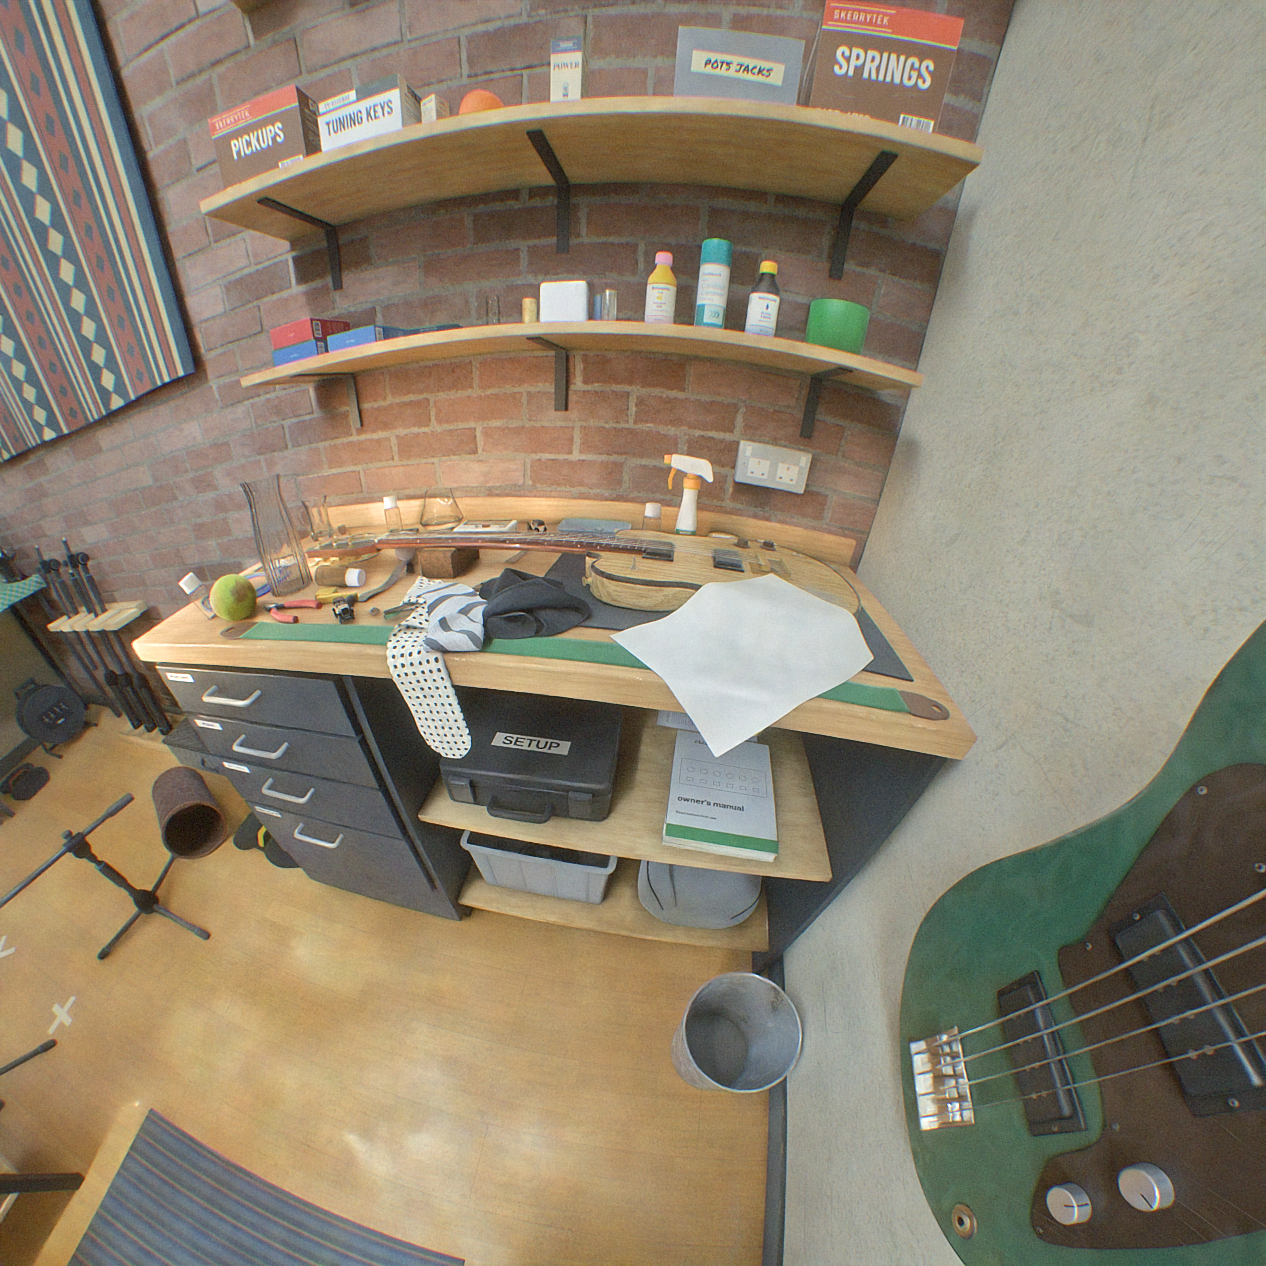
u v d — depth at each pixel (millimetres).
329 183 345
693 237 481
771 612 500
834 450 714
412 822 788
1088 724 294
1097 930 168
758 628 508
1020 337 313
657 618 553
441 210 465
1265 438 117
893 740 451
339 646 492
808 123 247
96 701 1773
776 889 1036
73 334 523
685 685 453
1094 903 176
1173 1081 101
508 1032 950
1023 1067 181
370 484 894
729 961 1108
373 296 580
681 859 765
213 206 321
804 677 478
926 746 447
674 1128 801
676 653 495
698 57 222
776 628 501
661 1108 834
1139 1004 130
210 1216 516
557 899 1081
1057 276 238
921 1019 313
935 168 259
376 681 610
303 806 795
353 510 910
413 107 283
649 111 264
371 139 286
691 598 539
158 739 1586
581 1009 1005
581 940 1143
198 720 658
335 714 581
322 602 584
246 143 277
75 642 1452
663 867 949
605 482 852
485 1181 694
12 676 1321
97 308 493
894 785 581
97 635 1394
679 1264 584
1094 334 221
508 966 1075
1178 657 201
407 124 292
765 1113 818
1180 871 126
